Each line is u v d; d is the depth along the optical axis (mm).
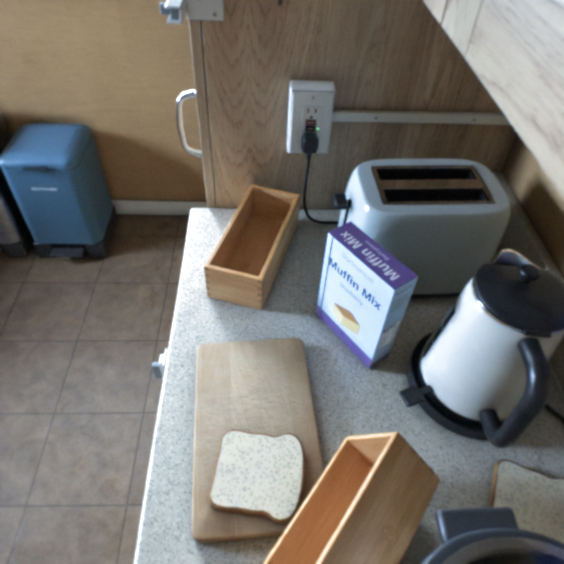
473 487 625
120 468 1520
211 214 981
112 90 1907
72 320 1908
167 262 2149
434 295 836
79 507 1435
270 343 747
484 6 334
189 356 743
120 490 1474
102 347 1826
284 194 913
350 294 690
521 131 288
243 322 793
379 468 511
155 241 2240
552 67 257
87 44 1772
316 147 823
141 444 1575
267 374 709
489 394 615
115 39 1763
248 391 688
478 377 606
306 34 751
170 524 580
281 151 905
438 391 667
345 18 735
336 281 708
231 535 560
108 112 1976
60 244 2125
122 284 2047
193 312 803
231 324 789
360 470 606
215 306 814
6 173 1805
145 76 1870
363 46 768
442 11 412
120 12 1695
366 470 610
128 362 1785
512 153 916
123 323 1907
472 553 425
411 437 669
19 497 1445
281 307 819
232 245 876
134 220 2336
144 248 2205
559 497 607
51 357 1787
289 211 875
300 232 955
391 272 621
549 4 260
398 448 531
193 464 616
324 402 699
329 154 914
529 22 278
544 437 677
